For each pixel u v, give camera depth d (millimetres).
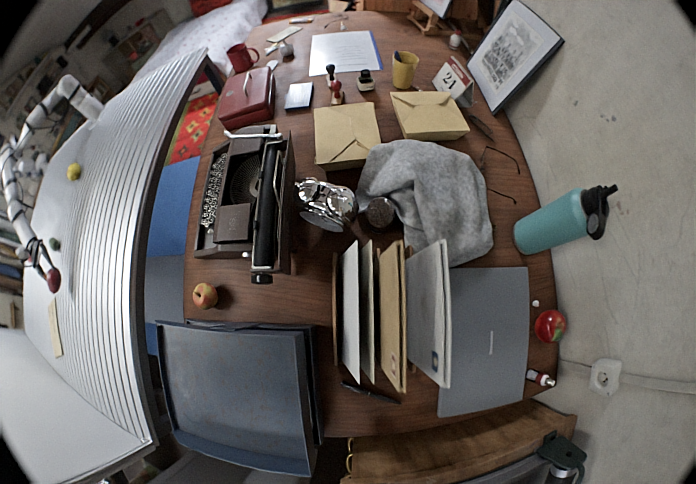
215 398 330
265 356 350
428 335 267
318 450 1003
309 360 445
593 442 205
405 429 407
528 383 414
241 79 544
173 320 848
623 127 197
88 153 478
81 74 913
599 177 299
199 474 522
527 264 479
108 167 440
